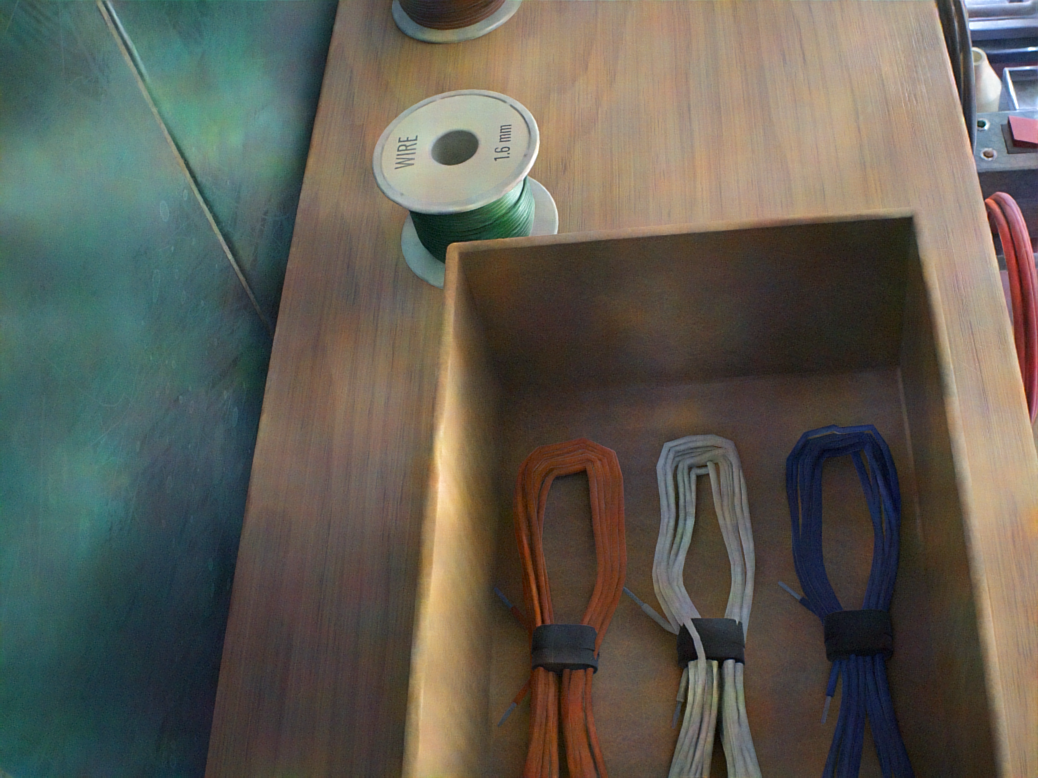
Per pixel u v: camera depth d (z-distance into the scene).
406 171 0.437
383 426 0.433
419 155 0.440
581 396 0.422
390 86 0.526
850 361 0.407
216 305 0.424
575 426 0.416
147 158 0.378
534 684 0.362
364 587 0.401
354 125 0.516
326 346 0.456
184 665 0.379
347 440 0.432
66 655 0.312
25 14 0.309
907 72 0.485
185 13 0.410
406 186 0.433
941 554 0.338
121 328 0.356
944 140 0.463
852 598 0.369
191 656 0.385
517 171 0.429
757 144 0.476
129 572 0.350
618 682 0.367
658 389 0.419
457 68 0.525
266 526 0.419
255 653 0.394
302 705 0.382
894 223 0.354
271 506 0.423
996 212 0.499
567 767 0.355
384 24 0.549
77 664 0.317
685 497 0.388
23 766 0.287
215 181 0.430
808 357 0.406
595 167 0.482
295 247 0.485
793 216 0.357
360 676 0.384
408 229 0.477
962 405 0.402
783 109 0.484
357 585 0.402
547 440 0.415
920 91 0.479
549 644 0.364
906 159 0.461
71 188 0.331
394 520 0.413
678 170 0.475
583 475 0.406
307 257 0.481
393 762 0.368
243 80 0.459
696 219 0.461
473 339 0.383
